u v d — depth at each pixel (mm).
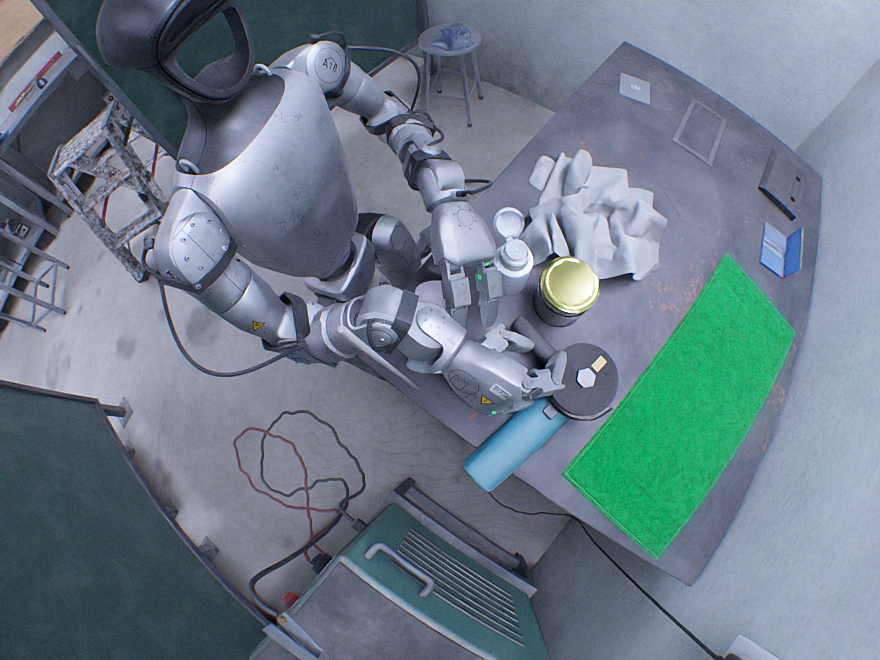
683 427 504
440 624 472
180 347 326
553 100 1621
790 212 585
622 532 472
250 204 330
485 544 1084
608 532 474
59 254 1736
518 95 1736
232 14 214
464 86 1457
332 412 1343
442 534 928
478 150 1634
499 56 1561
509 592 781
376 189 1603
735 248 586
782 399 500
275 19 963
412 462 1278
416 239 1518
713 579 421
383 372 563
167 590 744
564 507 491
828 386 418
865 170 463
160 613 645
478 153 1629
